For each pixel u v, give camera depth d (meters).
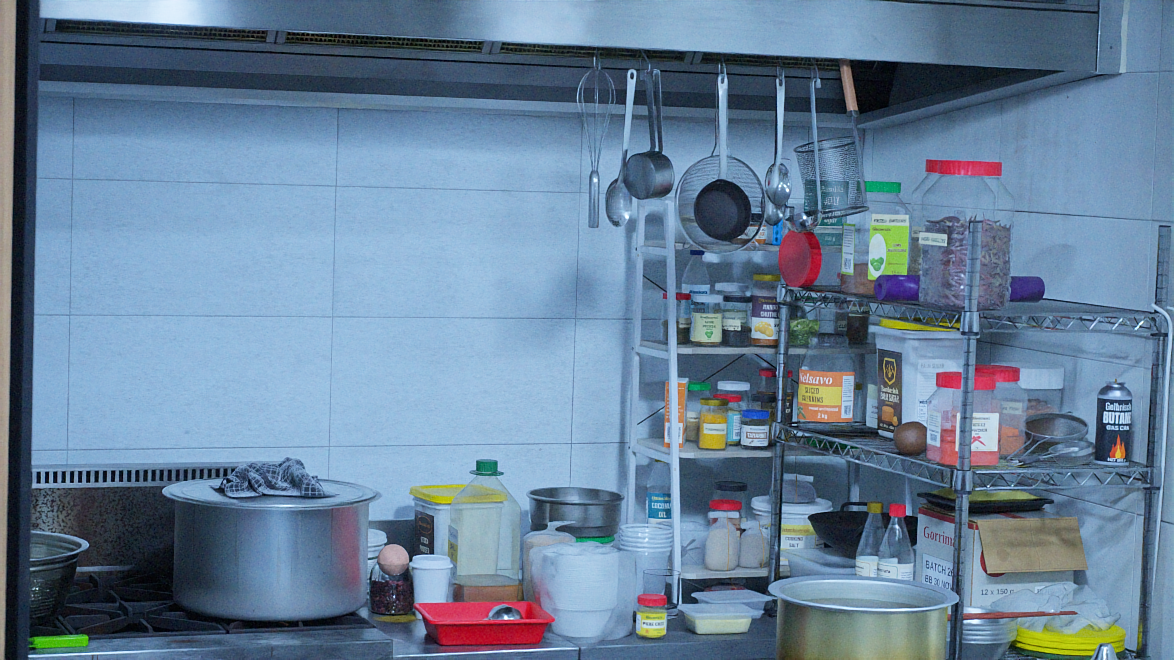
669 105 5.857
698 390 5.728
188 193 5.585
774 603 5.541
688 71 6.006
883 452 5.049
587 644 5.107
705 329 5.590
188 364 5.617
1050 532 5.167
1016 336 5.531
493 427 5.901
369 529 5.618
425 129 5.778
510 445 5.920
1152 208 5.051
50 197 5.472
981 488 4.788
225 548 4.900
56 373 5.509
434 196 5.799
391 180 5.758
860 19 4.918
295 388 5.713
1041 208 5.437
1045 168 5.423
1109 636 4.949
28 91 2.652
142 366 5.578
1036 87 5.400
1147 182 5.068
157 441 5.605
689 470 6.099
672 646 5.157
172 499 5.455
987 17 5.023
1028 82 5.322
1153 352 4.929
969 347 4.761
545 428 5.950
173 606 5.076
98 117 5.496
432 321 5.823
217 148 5.600
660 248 5.613
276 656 4.781
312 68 5.522
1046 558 5.139
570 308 5.949
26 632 2.699
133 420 5.581
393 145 5.753
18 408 2.687
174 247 5.584
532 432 5.939
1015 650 4.999
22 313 2.673
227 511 4.894
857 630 4.113
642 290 6.014
